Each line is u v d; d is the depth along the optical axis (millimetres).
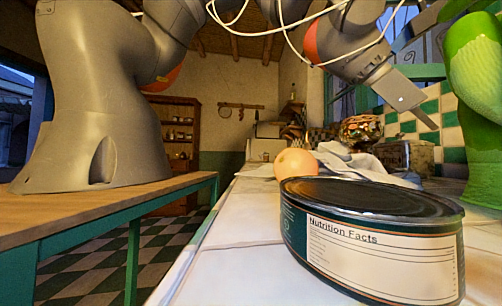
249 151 1635
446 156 344
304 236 55
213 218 99
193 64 2263
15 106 4362
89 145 237
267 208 120
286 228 66
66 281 853
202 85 2271
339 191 80
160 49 344
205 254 63
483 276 53
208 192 2212
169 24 321
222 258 61
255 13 1669
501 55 82
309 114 1215
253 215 105
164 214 1774
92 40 238
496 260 61
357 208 52
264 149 1663
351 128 289
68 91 237
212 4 346
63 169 215
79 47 231
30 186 200
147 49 314
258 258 61
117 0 1555
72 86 237
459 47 94
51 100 1849
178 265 55
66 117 237
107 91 258
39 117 1859
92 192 216
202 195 2195
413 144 315
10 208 149
